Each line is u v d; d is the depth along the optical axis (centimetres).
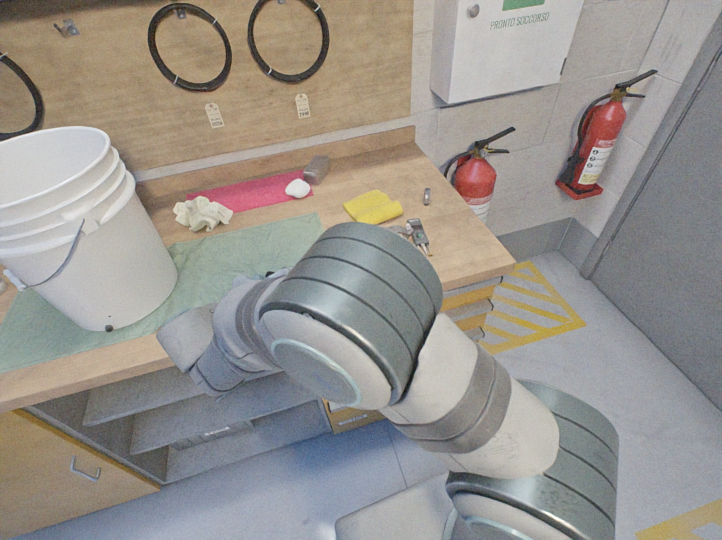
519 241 199.7
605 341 171.8
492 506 23.2
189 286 91.6
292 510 134.1
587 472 23.2
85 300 76.3
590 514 21.8
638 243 163.2
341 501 134.9
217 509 136.1
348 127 126.2
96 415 101.4
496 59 109.6
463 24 100.2
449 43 105.6
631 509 126.6
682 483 130.7
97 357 80.3
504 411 22.8
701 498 127.3
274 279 29.9
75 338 84.3
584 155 155.5
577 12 106.5
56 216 63.3
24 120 99.4
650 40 137.3
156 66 99.2
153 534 132.2
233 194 120.9
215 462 138.6
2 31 86.3
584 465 23.4
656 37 134.9
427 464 141.3
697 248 139.4
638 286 168.6
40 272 68.9
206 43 98.7
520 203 178.9
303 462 145.1
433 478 58.8
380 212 102.5
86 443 102.8
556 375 162.1
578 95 144.9
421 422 23.2
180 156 117.4
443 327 22.9
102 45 93.1
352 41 108.1
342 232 23.6
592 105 139.2
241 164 124.2
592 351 168.8
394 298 20.7
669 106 136.4
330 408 120.8
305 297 19.7
